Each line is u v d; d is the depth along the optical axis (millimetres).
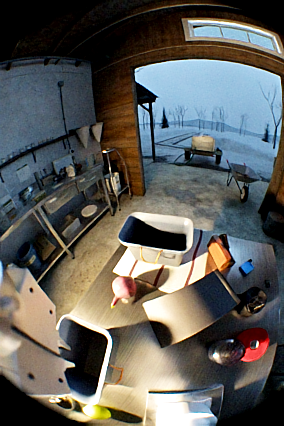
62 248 1265
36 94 662
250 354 113
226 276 360
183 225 400
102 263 1362
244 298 258
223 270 381
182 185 2783
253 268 344
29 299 62
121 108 1563
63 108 1168
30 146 976
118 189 2140
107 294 343
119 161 2225
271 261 356
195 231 538
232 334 202
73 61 737
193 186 2725
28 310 52
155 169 3733
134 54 860
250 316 227
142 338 234
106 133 1945
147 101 3321
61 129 1313
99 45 629
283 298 686
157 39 597
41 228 1411
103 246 1568
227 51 467
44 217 964
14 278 61
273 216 1313
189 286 273
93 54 799
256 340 144
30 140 942
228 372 103
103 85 1338
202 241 494
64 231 1342
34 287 79
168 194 2498
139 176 2257
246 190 1932
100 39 473
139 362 172
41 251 1073
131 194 2594
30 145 970
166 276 391
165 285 365
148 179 3149
